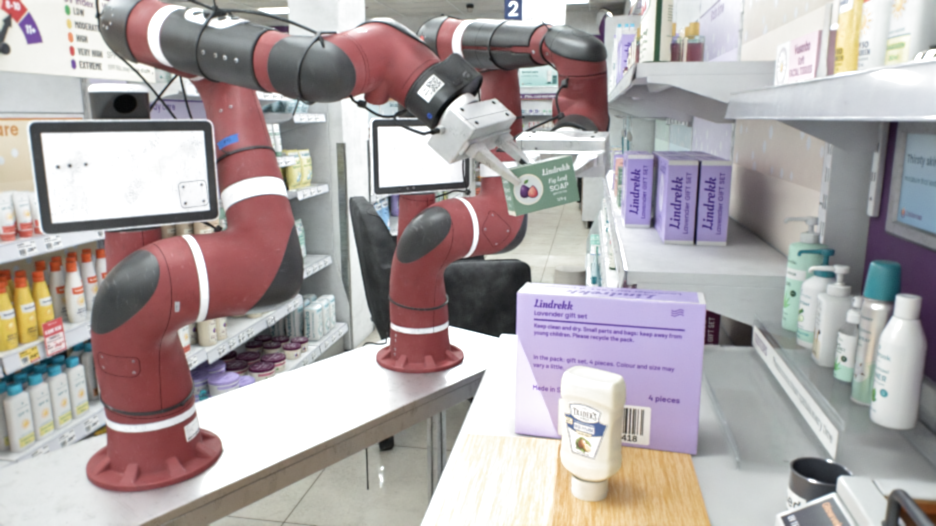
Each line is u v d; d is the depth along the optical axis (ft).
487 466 2.828
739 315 4.424
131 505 3.338
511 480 2.718
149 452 3.550
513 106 5.072
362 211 8.486
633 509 2.512
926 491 2.055
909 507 1.755
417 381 4.899
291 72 2.883
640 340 2.896
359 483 8.404
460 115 2.930
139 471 3.544
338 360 5.330
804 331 3.655
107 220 3.370
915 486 2.084
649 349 2.891
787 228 4.952
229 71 3.052
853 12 2.653
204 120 3.577
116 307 3.221
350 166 12.729
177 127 3.502
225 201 3.722
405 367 5.082
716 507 2.539
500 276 8.608
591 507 2.527
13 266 7.236
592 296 2.927
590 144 3.412
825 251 3.580
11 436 5.850
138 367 3.417
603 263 10.281
